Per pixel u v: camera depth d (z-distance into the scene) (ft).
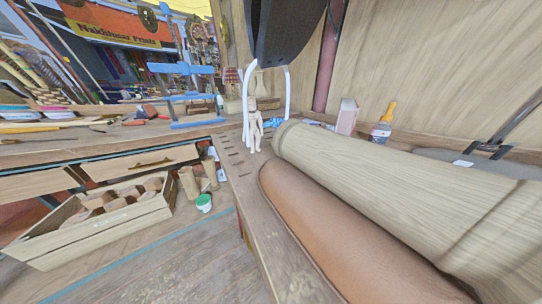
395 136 1.601
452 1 1.269
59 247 2.648
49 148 1.602
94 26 18.201
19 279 2.501
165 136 1.917
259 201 0.878
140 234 2.786
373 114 1.786
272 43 0.571
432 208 0.386
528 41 1.109
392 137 1.624
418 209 0.400
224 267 2.684
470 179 0.390
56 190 1.784
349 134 1.093
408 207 0.413
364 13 1.695
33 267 2.600
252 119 1.313
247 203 0.867
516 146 1.069
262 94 3.442
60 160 1.625
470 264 0.362
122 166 1.925
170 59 27.702
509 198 0.350
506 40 1.148
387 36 1.560
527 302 0.320
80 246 2.546
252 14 0.577
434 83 1.368
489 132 1.239
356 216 0.571
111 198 3.132
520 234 0.329
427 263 0.463
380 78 1.658
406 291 0.389
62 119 2.568
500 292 0.347
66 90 10.900
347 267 0.432
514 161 1.096
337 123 1.103
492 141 1.068
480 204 0.357
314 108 2.530
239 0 4.361
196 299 2.379
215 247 2.988
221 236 3.179
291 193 0.654
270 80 3.767
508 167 1.012
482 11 1.192
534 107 0.915
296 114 2.848
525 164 1.066
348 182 0.538
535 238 0.324
